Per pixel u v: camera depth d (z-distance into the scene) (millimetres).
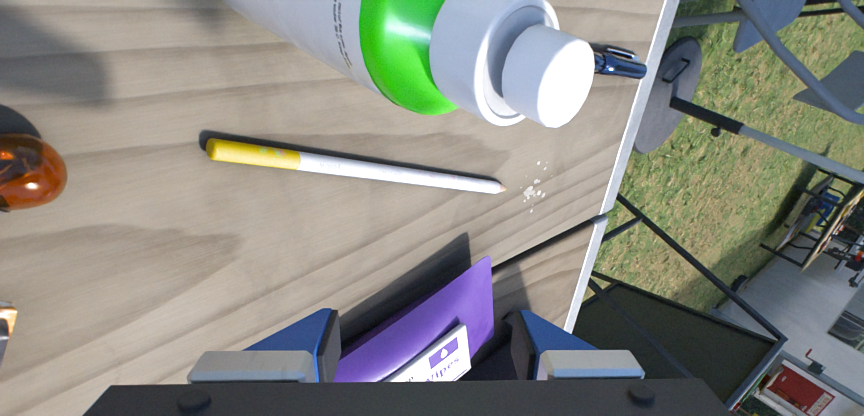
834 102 1072
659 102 1944
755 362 1657
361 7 113
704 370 1633
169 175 199
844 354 5299
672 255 3338
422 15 110
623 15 345
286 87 212
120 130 179
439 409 107
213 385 108
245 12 162
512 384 117
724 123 1881
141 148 187
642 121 1951
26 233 177
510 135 332
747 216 4258
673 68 1883
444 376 361
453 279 344
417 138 277
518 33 108
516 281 450
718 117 1892
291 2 132
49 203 176
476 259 385
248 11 158
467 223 352
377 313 337
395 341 319
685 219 3104
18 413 209
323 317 153
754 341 1752
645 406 113
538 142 358
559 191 416
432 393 112
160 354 240
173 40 175
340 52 127
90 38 160
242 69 196
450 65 109
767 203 4533
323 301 296
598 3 320
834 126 4621
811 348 5302
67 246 188
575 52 101
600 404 113
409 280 342
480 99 110
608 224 2330
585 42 102
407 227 311
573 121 374
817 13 2103
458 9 106
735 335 1786
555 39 100
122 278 208
